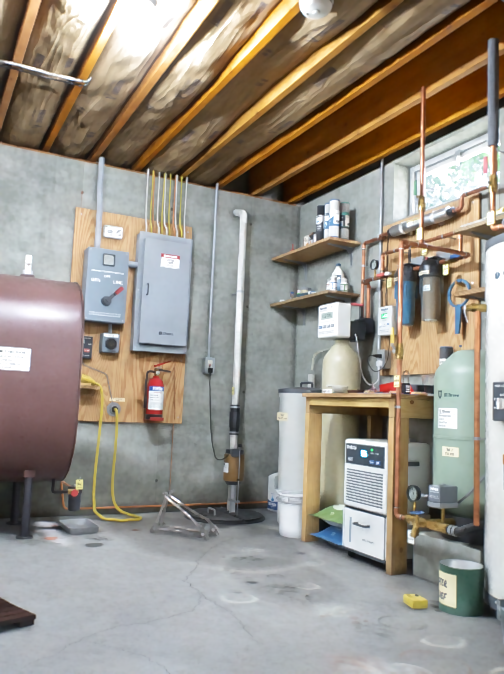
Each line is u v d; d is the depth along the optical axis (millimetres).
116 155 4184
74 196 4089
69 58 3017
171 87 3196
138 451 4158
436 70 3098
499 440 2297
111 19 2648
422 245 2993
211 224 4522
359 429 3981
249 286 4625
